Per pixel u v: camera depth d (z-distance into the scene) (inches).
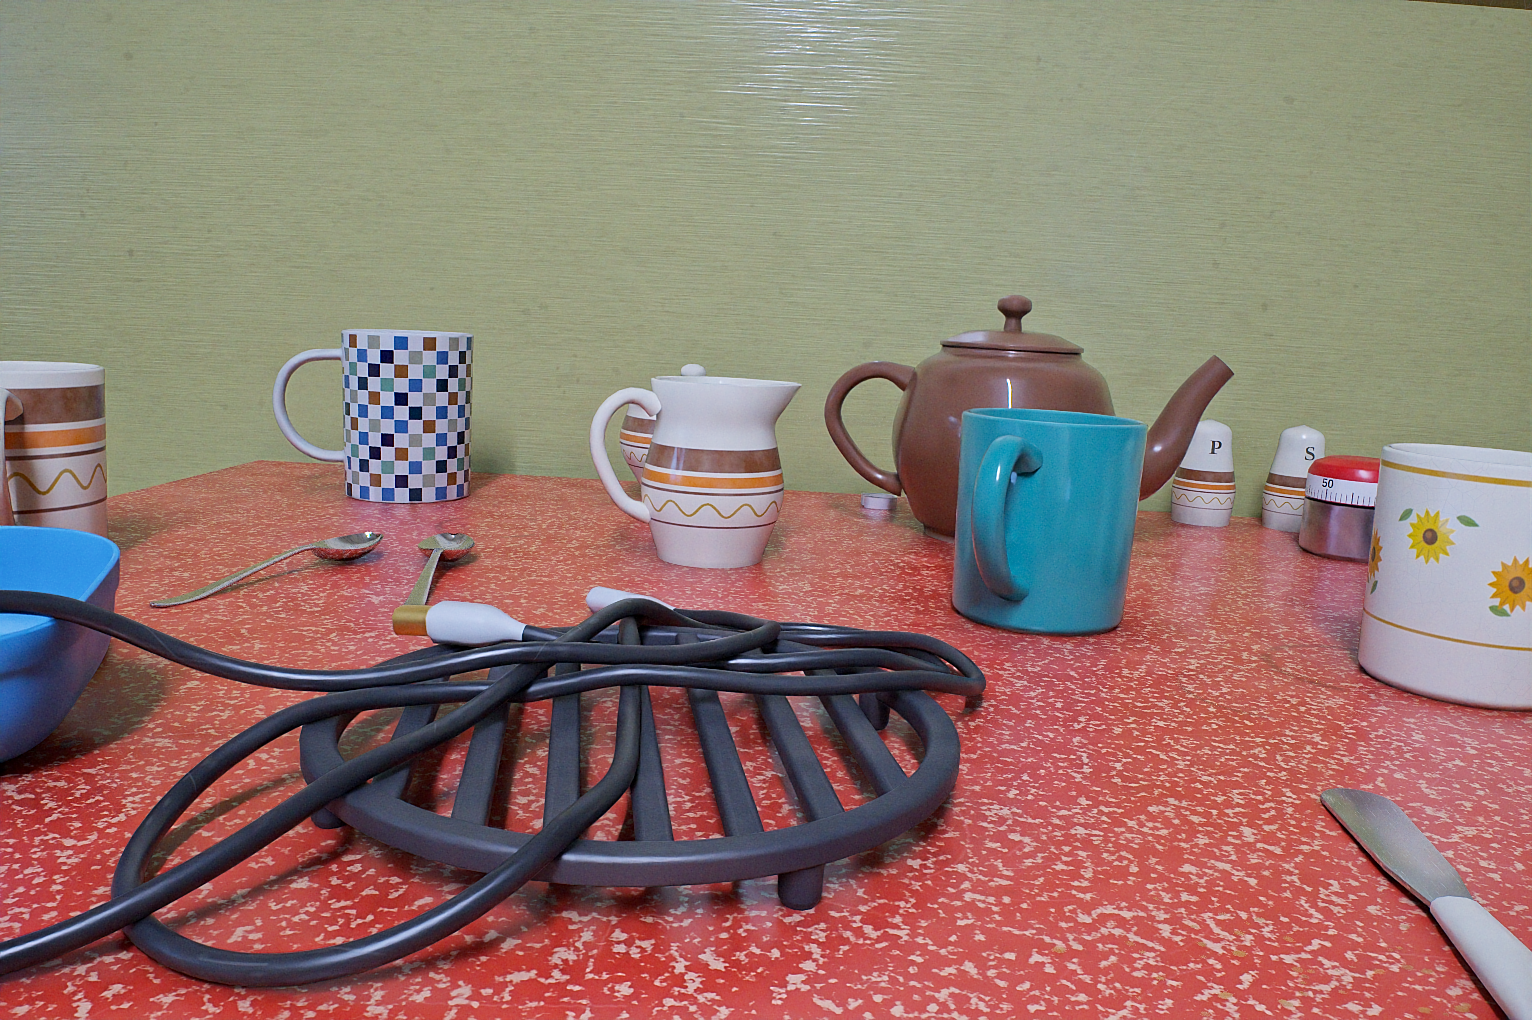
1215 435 31.26
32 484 19.28
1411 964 9.30
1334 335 33.85
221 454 36.36
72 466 19.83
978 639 18.77
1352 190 33.10
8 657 10.76
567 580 21.40
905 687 13.50
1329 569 26.20
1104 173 33.42
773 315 34.66
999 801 12.32
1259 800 12.64
